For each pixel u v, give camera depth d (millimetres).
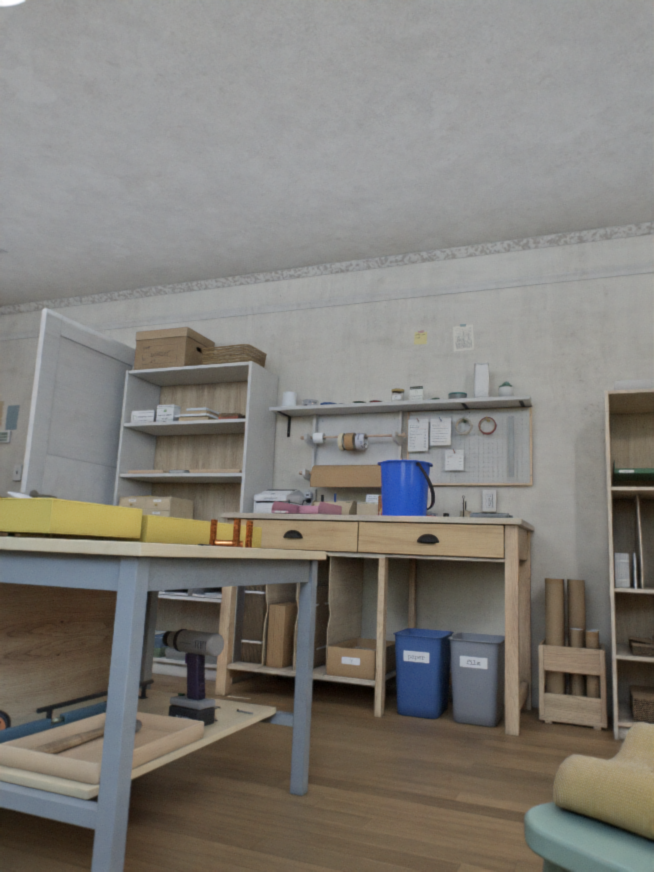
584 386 3529
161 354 4173
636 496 3093
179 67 2527
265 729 2715
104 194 3469
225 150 3041
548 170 3088
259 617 3417
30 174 3309
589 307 3590
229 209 3567
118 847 1233
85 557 1364
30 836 1640
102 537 1612
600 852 625
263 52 2433
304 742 2015
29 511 1407
